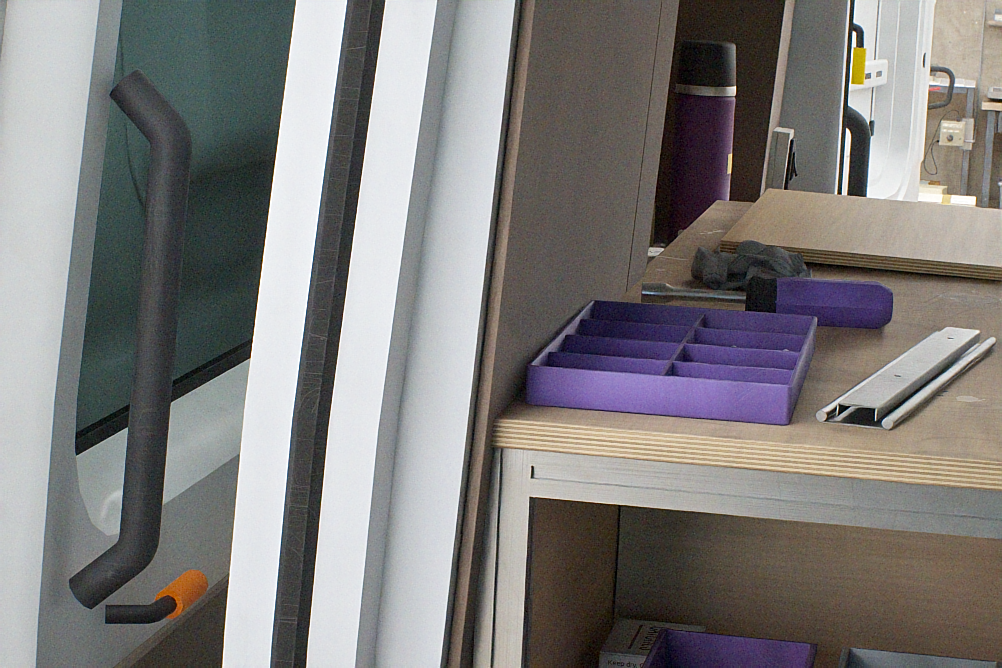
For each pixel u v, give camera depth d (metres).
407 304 1.440
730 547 1.898
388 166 1.405
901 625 1.881
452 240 1.444
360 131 1.400
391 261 1.413
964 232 2.415
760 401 1.513
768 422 1.515
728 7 3.169
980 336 1.884
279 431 1.460
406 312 1.441
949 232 2.407
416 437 1.465
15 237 1.440
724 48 3.055
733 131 3.192
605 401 1.530
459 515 1.480
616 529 1.906
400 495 1.472
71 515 1.524
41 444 1.466
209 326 4.039
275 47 4.026
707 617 1.910
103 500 1.629
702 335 1.726
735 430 1.494
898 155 4.276
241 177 4.134
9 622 1.480
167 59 3.625
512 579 1.520
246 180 4.169
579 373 1.531
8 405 1.458
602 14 1.686
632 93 1.886
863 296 1.887
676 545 1.906
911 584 1.875
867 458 1.456
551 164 1.569
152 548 1.498
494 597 1.527
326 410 1.431
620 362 1.596
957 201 13.077
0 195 1.436
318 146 1.430
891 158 4.273
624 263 1.982
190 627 1.775
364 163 1.407
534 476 1.513
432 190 1.440
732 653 1.716
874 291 1.888
